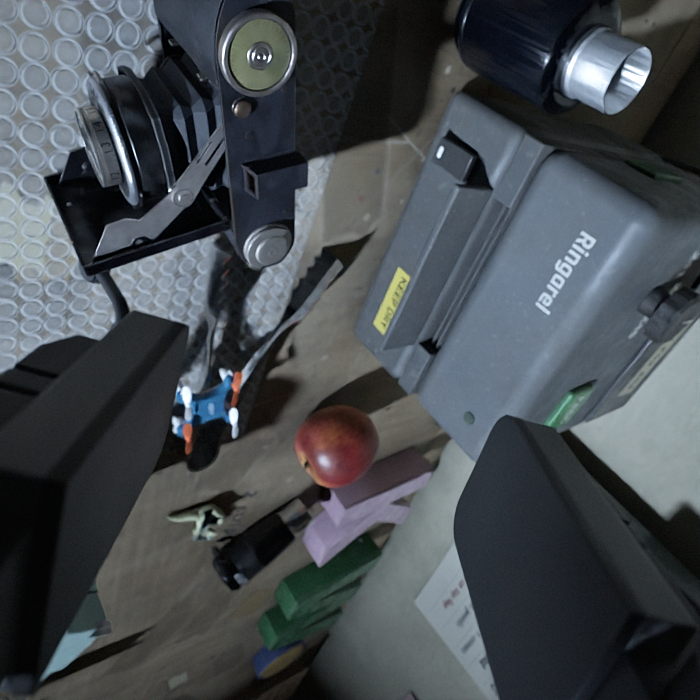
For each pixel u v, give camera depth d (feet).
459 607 2.652
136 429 0.188
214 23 0.562
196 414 1.168
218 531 1.777
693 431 1.773
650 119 1.664
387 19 0.941
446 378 1.203
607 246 0.904
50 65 0.707
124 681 2.124
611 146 1.230
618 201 0.886
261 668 2.839
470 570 0.249
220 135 0.658
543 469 0.214
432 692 2.893
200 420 1.186
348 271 1.312
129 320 0.215
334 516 1.998
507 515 0.231
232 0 0.551
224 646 2.525
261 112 0.655
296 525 1.860
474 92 1.169
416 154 1.190
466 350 1.151
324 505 2.038
